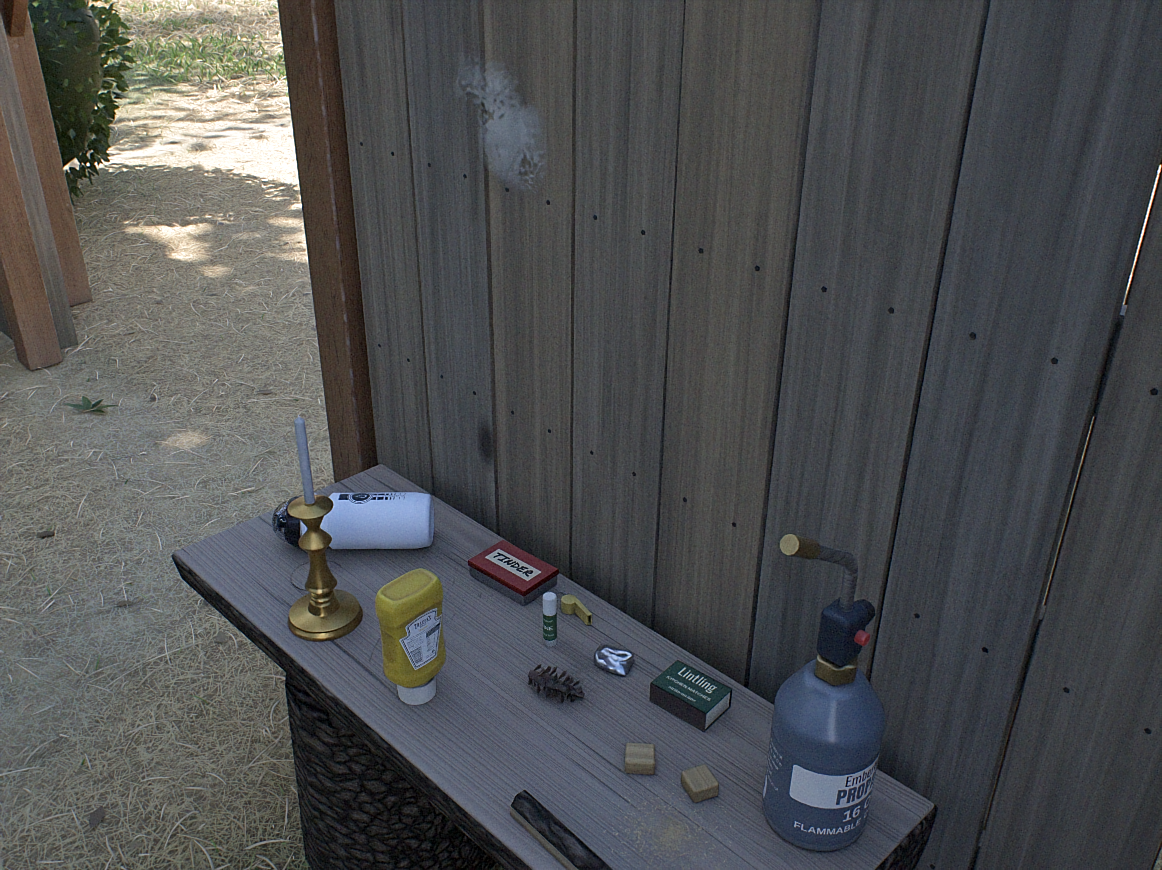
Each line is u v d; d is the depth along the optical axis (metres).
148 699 1.839
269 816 1.620
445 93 1.327
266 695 1.850
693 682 1.174
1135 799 0.972
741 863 1.000
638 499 1.324
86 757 1.705
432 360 1.549
